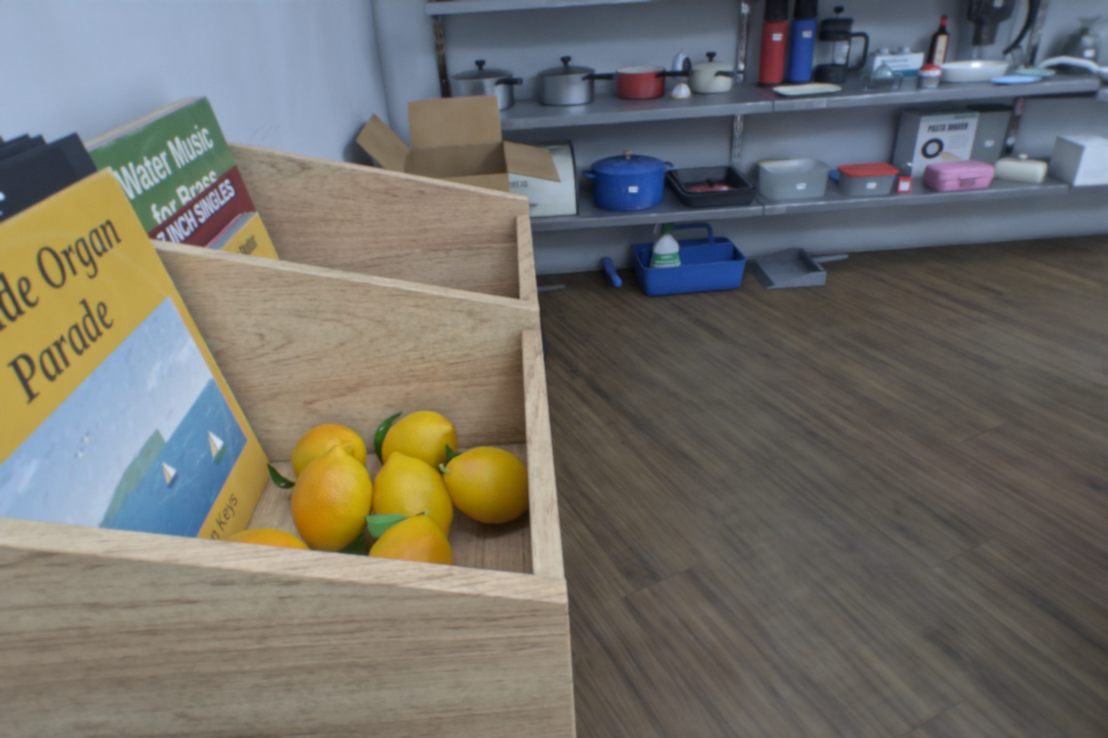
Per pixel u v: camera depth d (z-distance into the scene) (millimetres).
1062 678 1192
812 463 1713
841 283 2590
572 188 2364
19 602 358
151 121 766
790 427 1844
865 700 1177
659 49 2453
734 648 1277
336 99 1785
